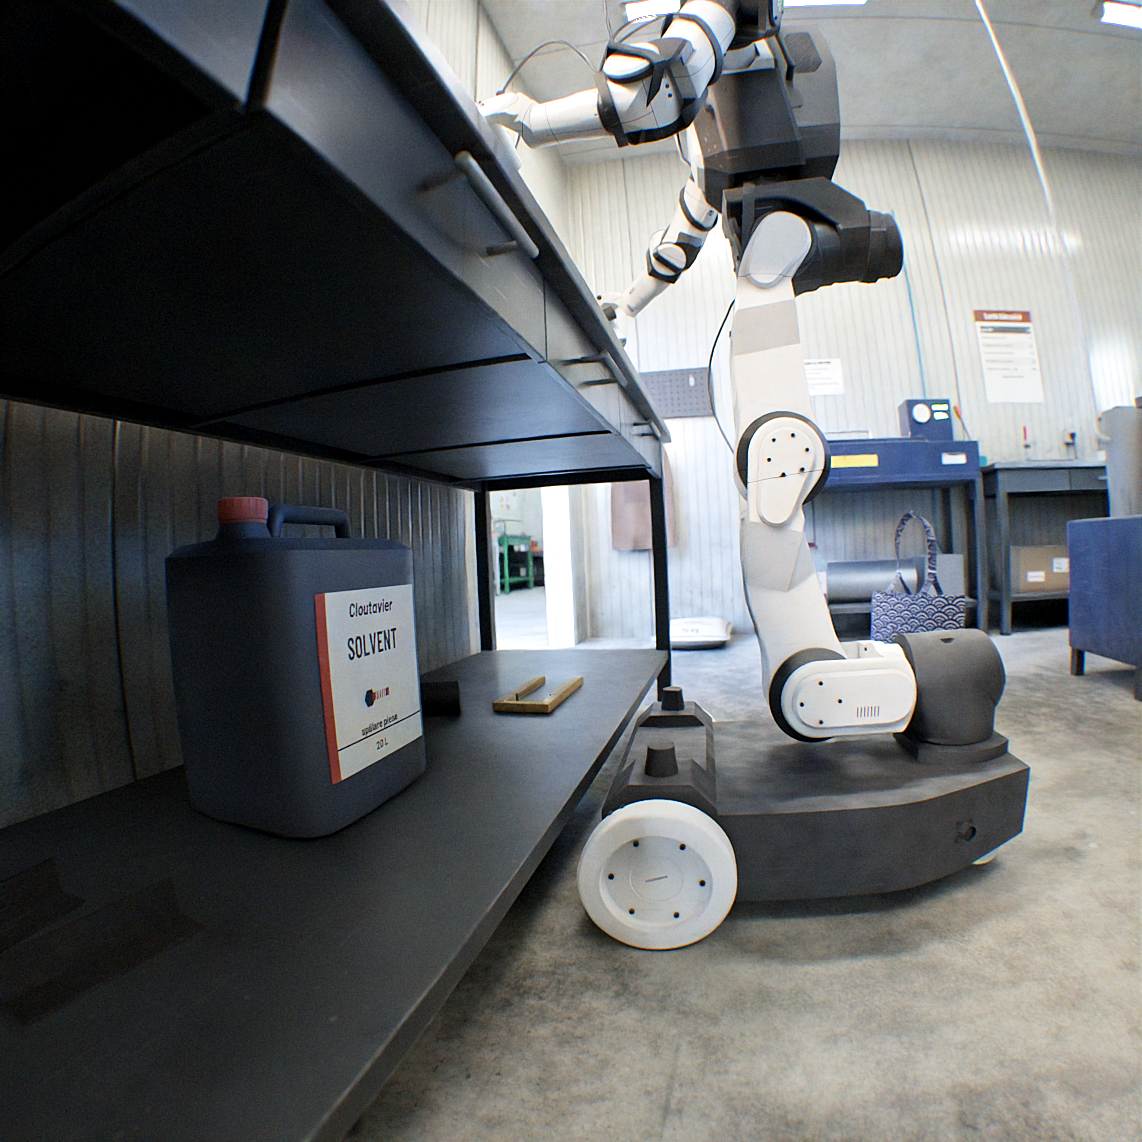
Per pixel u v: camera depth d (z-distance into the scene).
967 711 0.804
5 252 0.294
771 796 0.777
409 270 0.467
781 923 0.721
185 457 0.948
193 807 0.643
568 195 3.845
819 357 3.466
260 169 0.299
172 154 0.258
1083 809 0.842
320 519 0.800
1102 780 0.931
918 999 0.514
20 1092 0.195
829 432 2.933
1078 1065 0.349
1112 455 1.524
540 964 0.675
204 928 0.413
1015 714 1.457
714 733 1.098
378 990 0.366
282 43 0.241
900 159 3.269
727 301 3.599
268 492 1.170
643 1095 0.445
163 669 0.882
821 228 0.859
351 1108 0.263
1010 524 3.176
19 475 0.632
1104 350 2.958
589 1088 0.459
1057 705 1.462
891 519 3.375
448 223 0.454
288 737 0.597
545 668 1.708
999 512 2.715
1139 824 0.732
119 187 0.272
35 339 0.450
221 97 0.220
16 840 0.499
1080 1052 0.362
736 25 0.698
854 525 3.434
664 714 1.099
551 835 0.675
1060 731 1.253
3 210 0.297
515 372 0.783
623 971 0.653
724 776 0.873
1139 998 0.395
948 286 3.234
